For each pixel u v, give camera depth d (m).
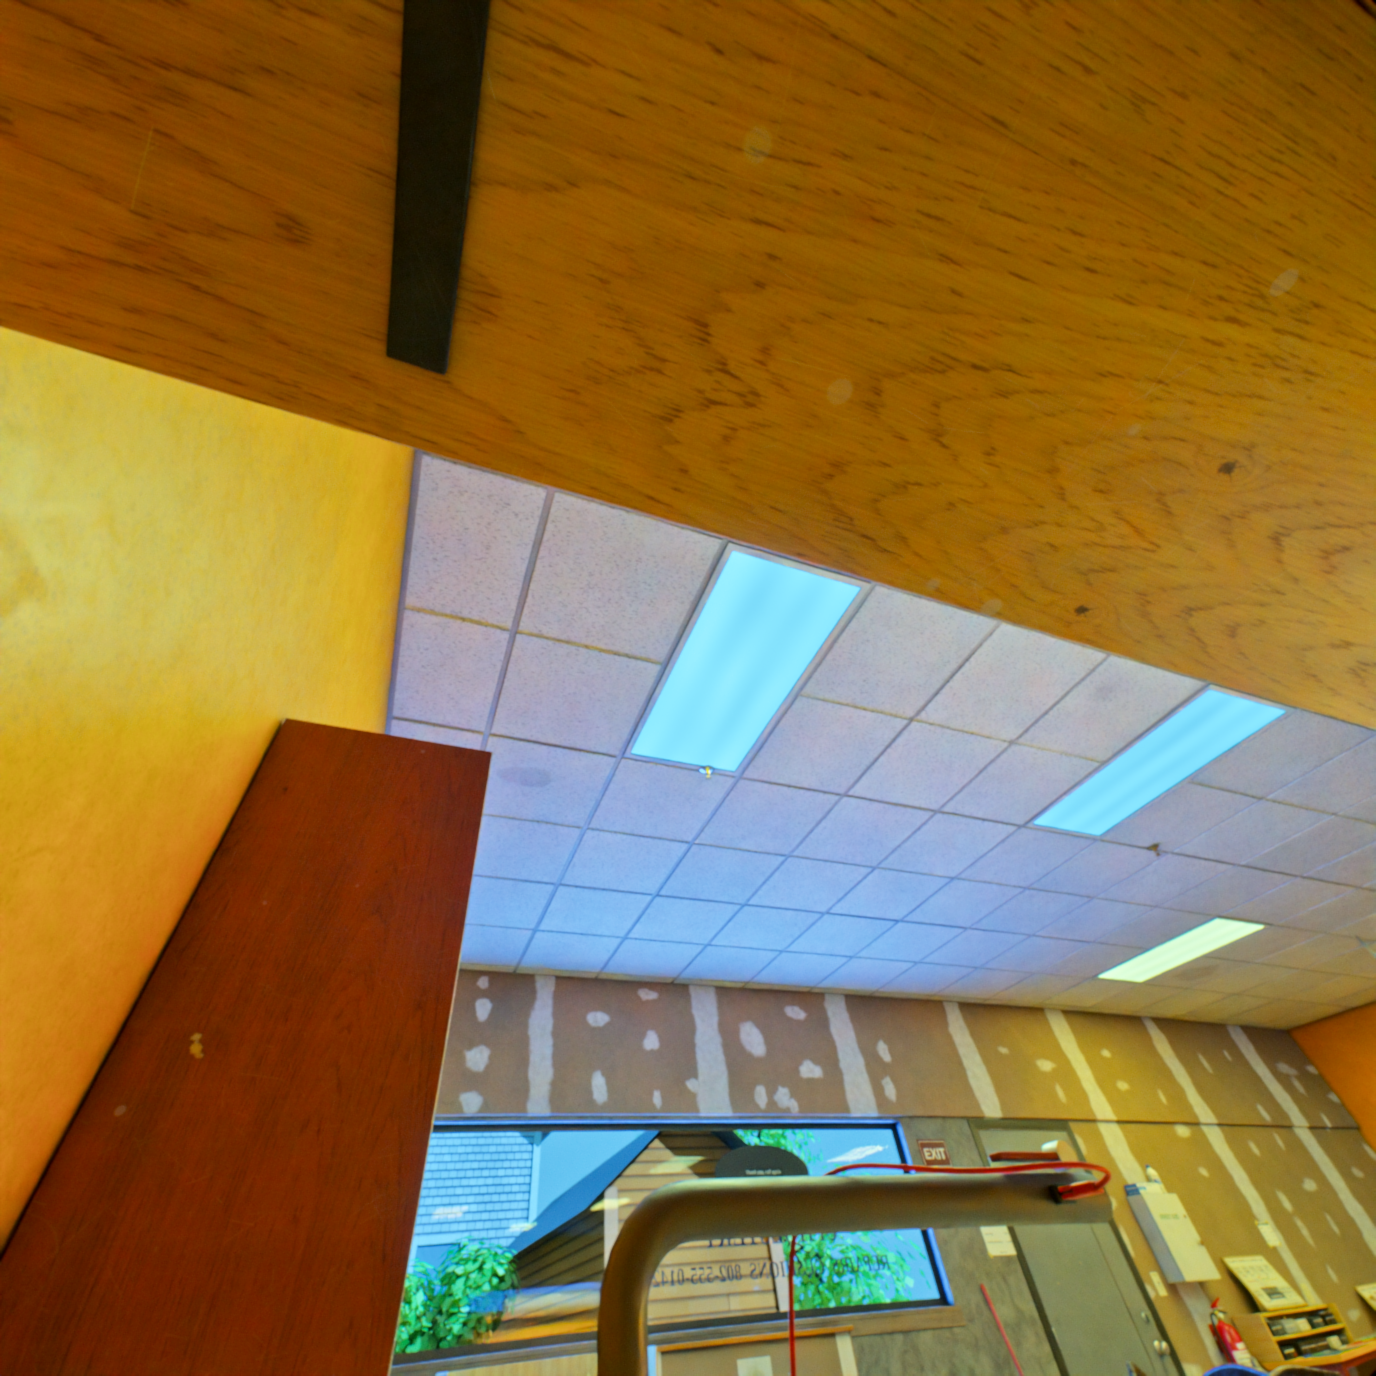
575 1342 3.372
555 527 2.058
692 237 0.240
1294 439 0.318
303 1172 0.699
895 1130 4.724
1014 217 0.244
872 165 0.229
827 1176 0.388
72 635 0.487
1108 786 3.371
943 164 0.231
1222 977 5.610
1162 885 4.255
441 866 1.001
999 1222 0.402
